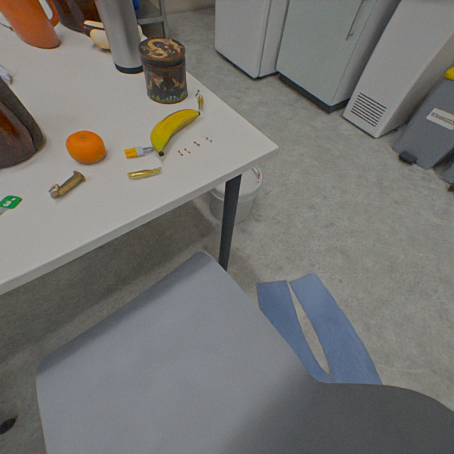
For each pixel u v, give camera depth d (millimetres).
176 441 530
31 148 500
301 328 1095
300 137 1827
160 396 563
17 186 469
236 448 522
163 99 636
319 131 1882
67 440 520
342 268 1272
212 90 2071
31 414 900
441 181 1676
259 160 577
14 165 495
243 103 2006
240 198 1170
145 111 623
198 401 566
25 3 672
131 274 1169
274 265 1250
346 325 1117
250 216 1405
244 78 2213
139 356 597
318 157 1722
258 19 1863
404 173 1696
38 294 1092
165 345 615
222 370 600
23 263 392
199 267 724
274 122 1901
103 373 572
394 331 1124
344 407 435
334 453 388
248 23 1946
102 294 1110
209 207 1417
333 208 1484
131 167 518
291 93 2140
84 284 1128
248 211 1350
